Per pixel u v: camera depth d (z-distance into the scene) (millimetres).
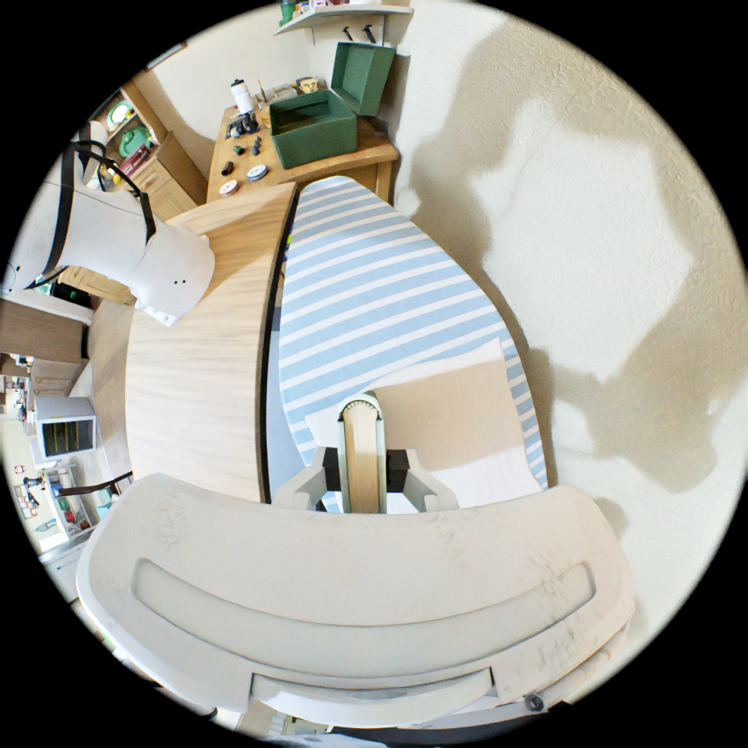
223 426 286
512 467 302
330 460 100
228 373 290
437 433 302
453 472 300
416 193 504
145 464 273
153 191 529
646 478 129
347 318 309
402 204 619
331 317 308
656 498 100
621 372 178
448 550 51
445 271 317
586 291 202
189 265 244
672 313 79
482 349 310
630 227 92
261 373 311
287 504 71
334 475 97
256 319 296
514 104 103
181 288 251
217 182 403
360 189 323
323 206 319
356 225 318
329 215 318
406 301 312
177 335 291
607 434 217
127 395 279
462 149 259
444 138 272
